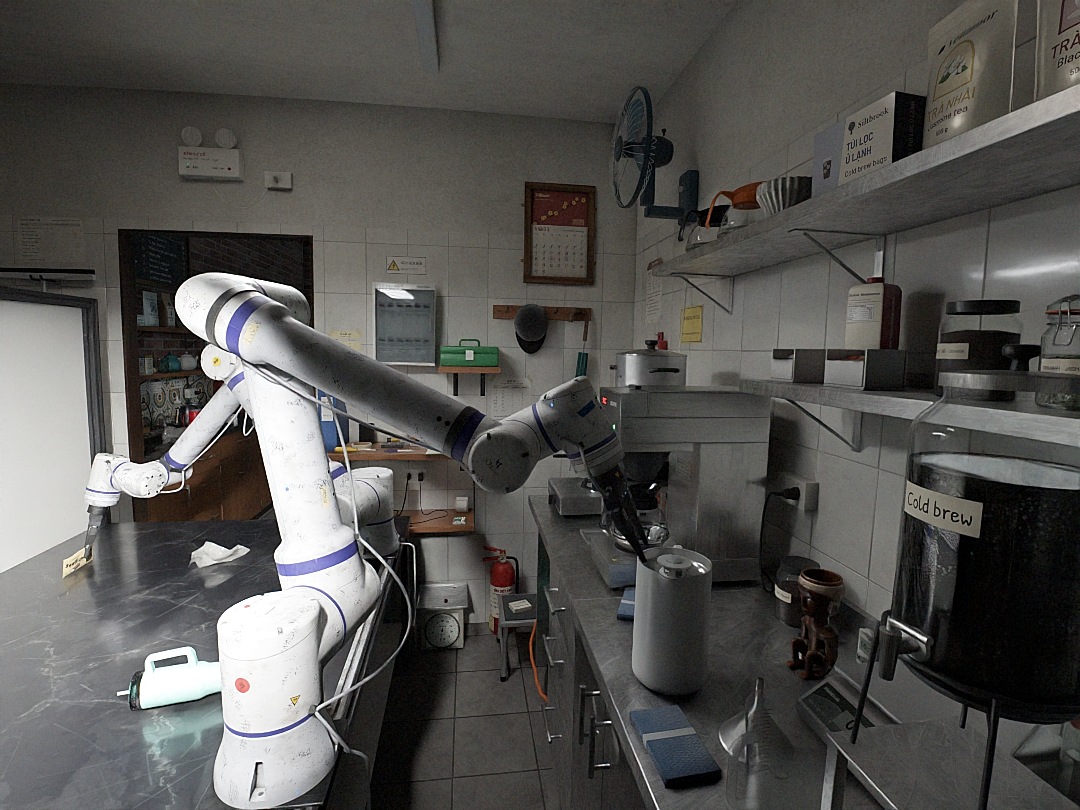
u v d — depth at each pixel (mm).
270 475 990
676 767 752
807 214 951
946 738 563
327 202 2507
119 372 2441
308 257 7158
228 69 2173
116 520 2503
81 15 1784
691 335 2054
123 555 1821
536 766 1843
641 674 949
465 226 2614
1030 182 727
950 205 856
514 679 2343
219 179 2415
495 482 781
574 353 2760
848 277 1199
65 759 907
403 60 2106
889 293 975
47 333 1847
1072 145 593
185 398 4161
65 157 2317
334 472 1623
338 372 820
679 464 1472
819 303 1302
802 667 1023
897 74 1049
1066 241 743
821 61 1283
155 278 3726
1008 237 829
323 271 2535
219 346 852
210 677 1082
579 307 2722
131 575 1666
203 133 2395
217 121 2399
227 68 2165
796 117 1388
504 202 2630
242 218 2457
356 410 2623
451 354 2458
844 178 939
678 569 936
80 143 2320
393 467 2678
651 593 924
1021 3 796
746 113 1644
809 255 1343
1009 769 516
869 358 872
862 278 1097
